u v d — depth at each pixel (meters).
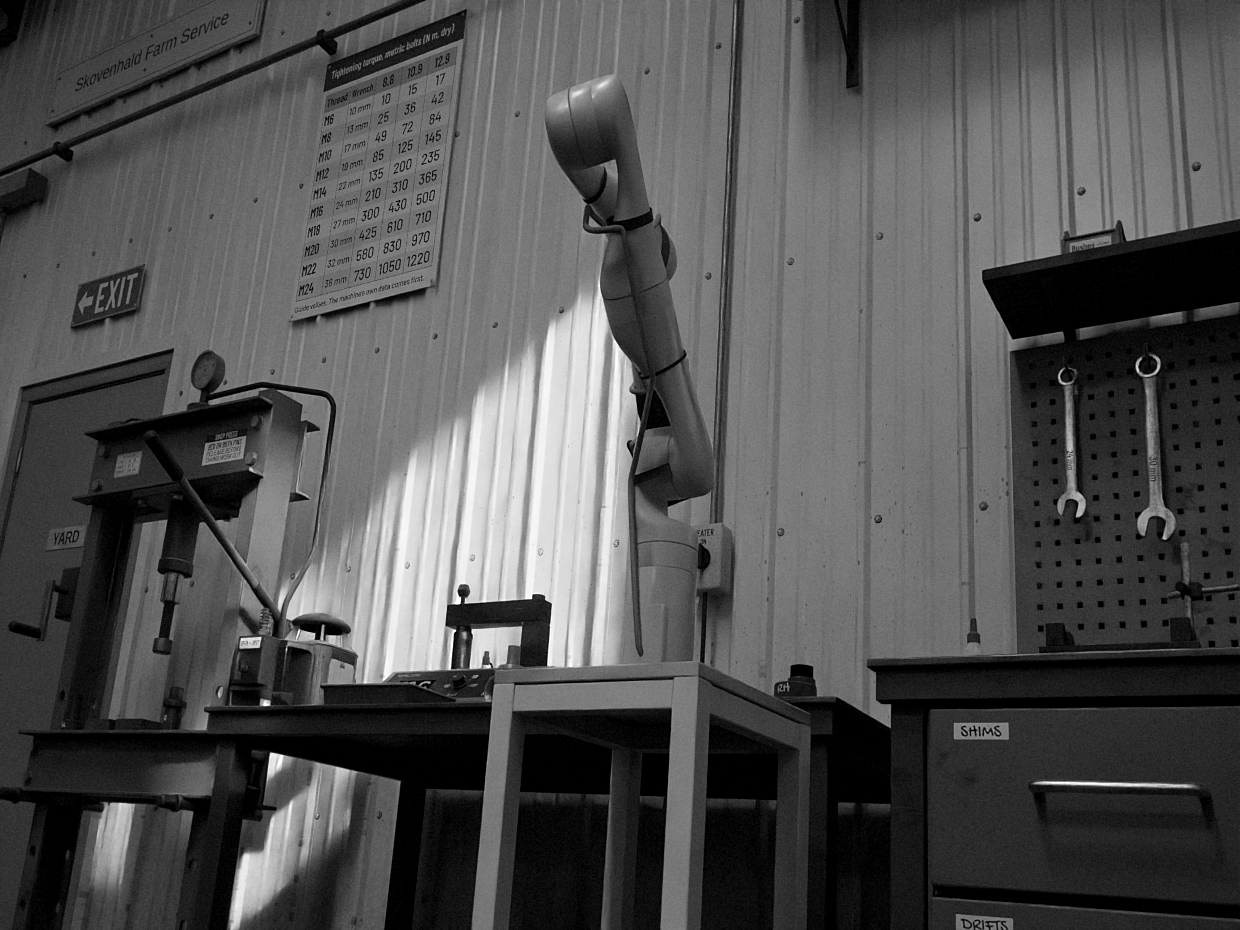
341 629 2.634
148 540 3.927
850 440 2.698
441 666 3.154
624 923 1.674
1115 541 2.278
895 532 2.580
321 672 2.545
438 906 2.956
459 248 3.541
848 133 2.920
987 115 2.732
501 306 3.387
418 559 3.299
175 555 3.154
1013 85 2.717
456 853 2.965
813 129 2.974
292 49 4.117
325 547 3.504
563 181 3.371
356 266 3.735
